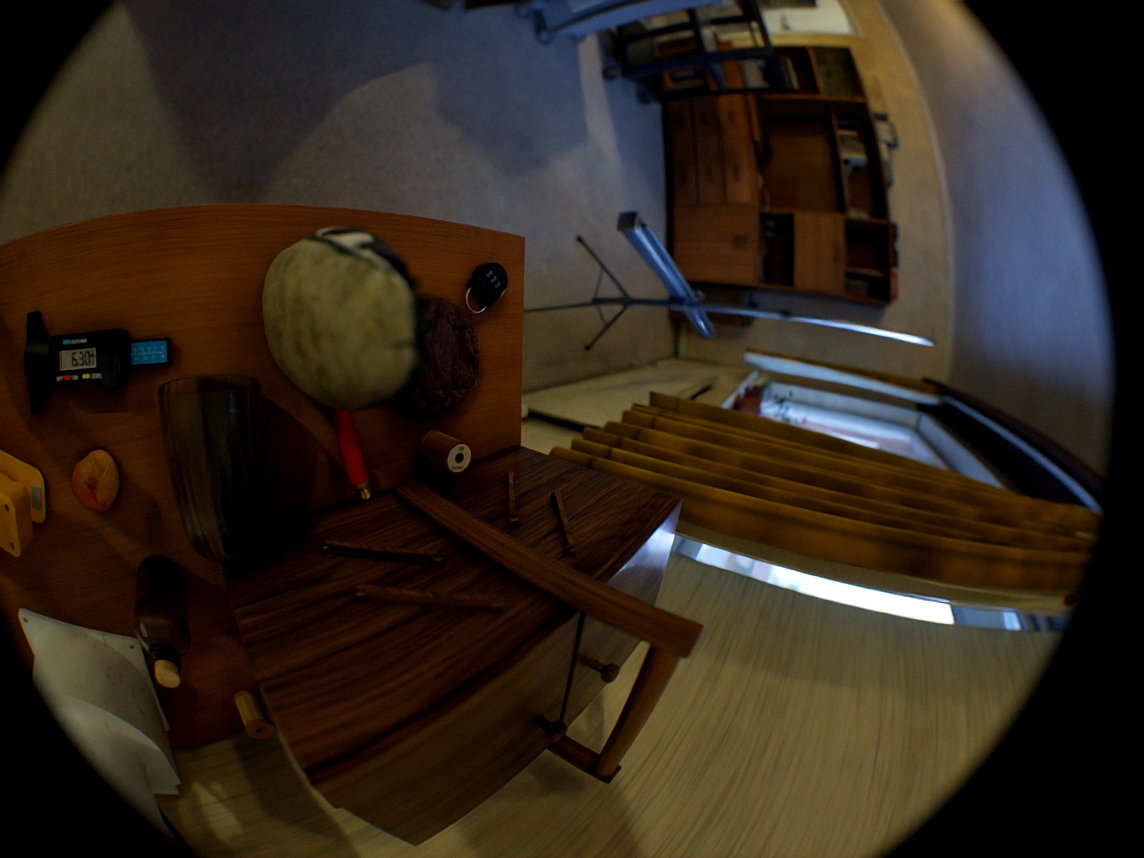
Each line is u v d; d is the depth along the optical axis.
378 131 0.825
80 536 0.079
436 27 0.804
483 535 0.212
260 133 0.568
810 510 0.321
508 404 0.386
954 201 1.053
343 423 0.234
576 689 0.203
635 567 0.223
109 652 0.069
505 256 0.343
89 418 0.094
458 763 0.110
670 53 1.991
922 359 1.632
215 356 0.165
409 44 0.768
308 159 0.700
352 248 0.117
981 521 0.197
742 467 0.476
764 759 0.171
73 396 0.082
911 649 0.211
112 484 0.103
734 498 0.375
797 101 1.600
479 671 0.124
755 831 0.092
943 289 1.394
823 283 1.870
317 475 0.234
